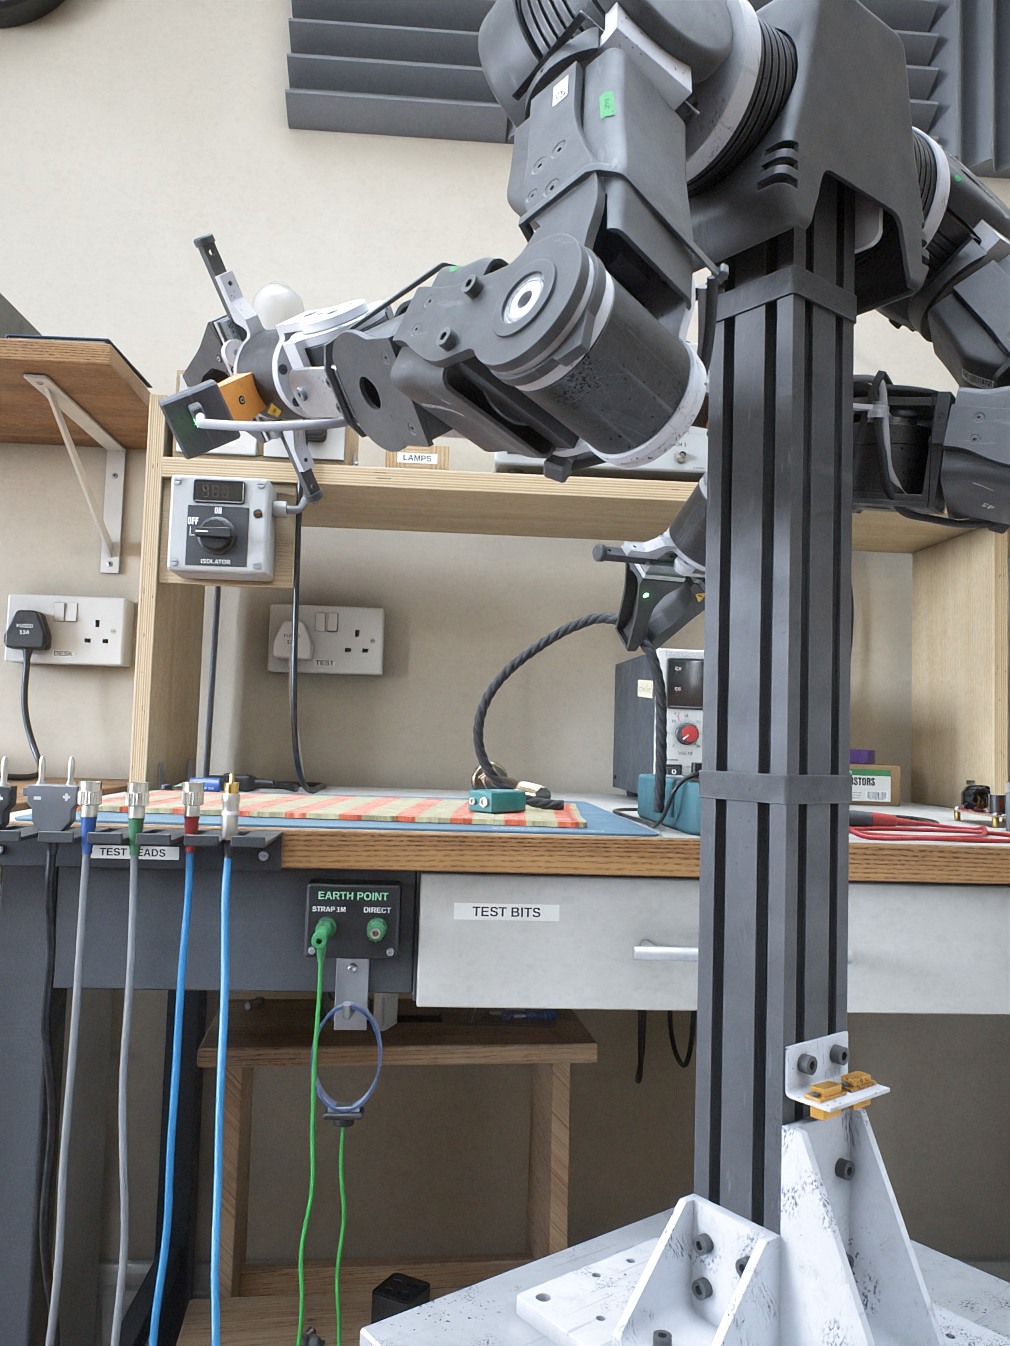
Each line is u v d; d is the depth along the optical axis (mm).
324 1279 1090
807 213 535
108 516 1330
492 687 884
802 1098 532
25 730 1258
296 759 1079
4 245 1349
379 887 729
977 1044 1372
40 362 1030
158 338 1355
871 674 1393
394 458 1111
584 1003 740
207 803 847
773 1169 541
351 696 1344
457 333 424
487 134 1388
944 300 658
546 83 474
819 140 543
